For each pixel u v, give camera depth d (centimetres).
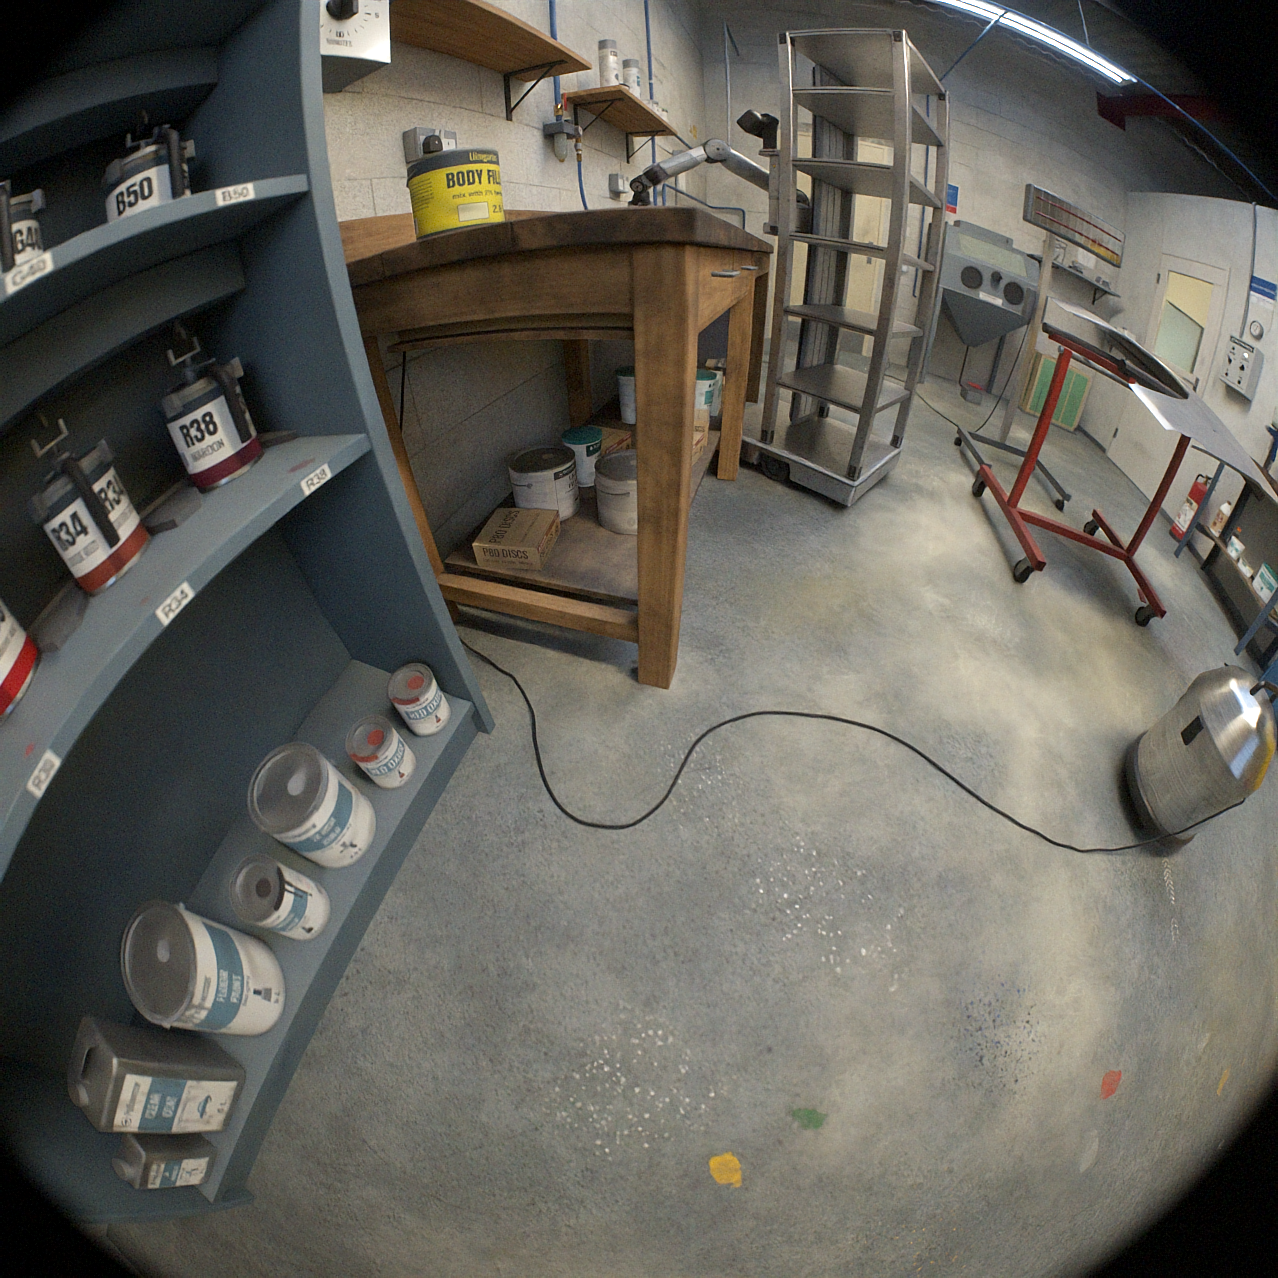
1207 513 123.6
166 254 21.2
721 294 71.0
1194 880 41.3
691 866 74.0
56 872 27.3
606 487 104.1
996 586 121.1
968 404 267.7
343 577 71.1
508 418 135.1
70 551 25.3
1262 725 26.6
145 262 19.4
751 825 78.6
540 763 88.9
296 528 66.1
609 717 96.8
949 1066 40.3
